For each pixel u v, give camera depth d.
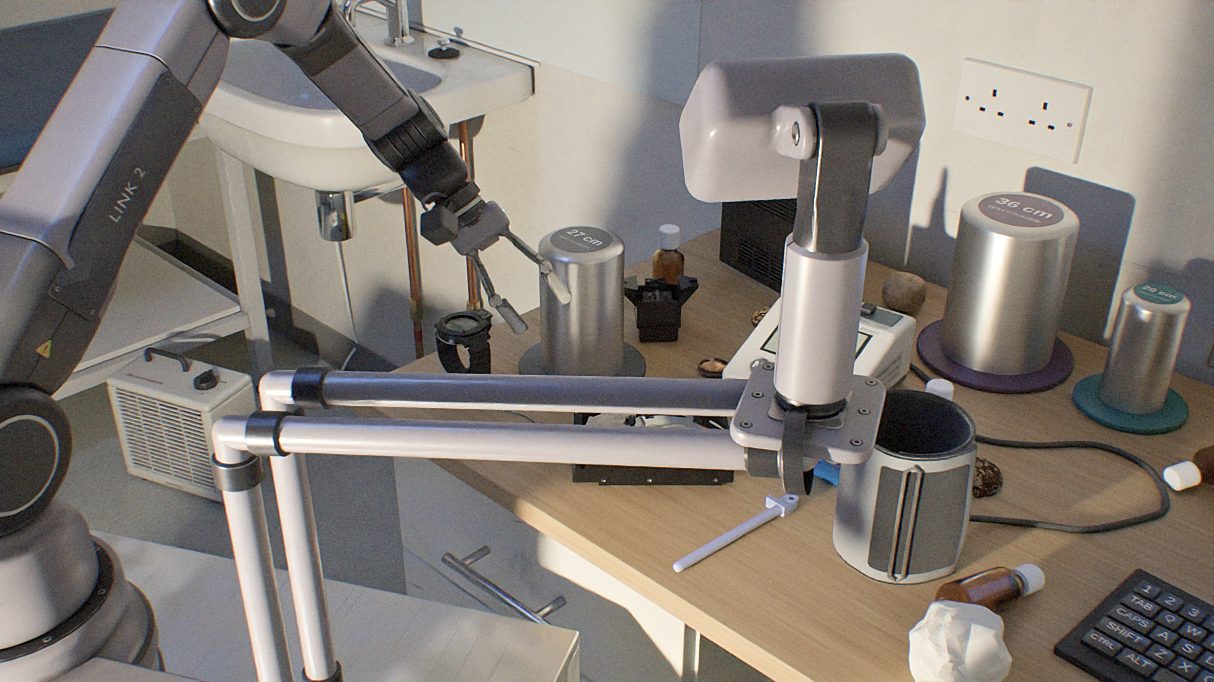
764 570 1.071
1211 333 1.337
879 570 1.052
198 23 0.824
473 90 1.846
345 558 2.193
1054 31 1.334
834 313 0.513
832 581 1.059
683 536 1.110
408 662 1.071
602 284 1.260
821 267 0.502
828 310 0.512
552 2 1.849
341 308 2.646
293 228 2.662
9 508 0.748
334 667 0.755
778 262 1.502
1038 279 1.275
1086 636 0.984
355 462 2.443
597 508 1.144
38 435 0.755
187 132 0.837
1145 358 1.237
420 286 2.397
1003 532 1.118
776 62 0.513
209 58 0.841
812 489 1.172
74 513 0.797
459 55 1.973
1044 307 1.297
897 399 1.079
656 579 1.060
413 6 2.084
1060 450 1.229
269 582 0.662
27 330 0.747
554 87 1.921
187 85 0.828
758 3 1.593
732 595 1.043
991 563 1.081
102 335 2.447
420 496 1.358
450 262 2.296
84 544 0.810
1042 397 1.313
